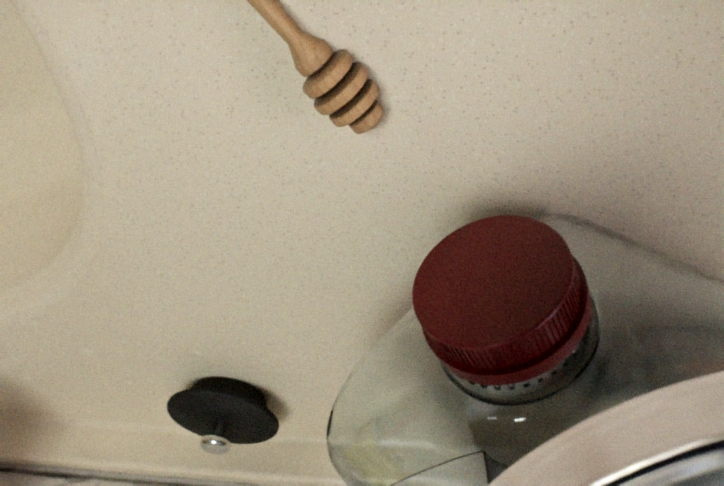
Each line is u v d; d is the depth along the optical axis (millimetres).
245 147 264
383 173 267
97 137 270
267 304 353
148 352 411
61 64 242
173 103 251
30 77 445
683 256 285
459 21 210
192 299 357
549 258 159
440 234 292
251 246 315
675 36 206
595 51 213
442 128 245
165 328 385
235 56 231
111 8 222
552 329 150
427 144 252
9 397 493
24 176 470
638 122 233
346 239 302
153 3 218
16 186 470
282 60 230
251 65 233
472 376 161
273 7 201
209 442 410
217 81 240
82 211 324
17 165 473
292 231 302
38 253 403
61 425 511
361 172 268
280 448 482
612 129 237
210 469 475
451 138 248
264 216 296
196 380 434
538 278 156
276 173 274
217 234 310
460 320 158
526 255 163
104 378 448
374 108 222
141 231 315
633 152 244
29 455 495
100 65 241
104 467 489
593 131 238
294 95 241
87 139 272
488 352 151
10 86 454
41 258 394
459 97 233
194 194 290
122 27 227
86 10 223
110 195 297
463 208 277
